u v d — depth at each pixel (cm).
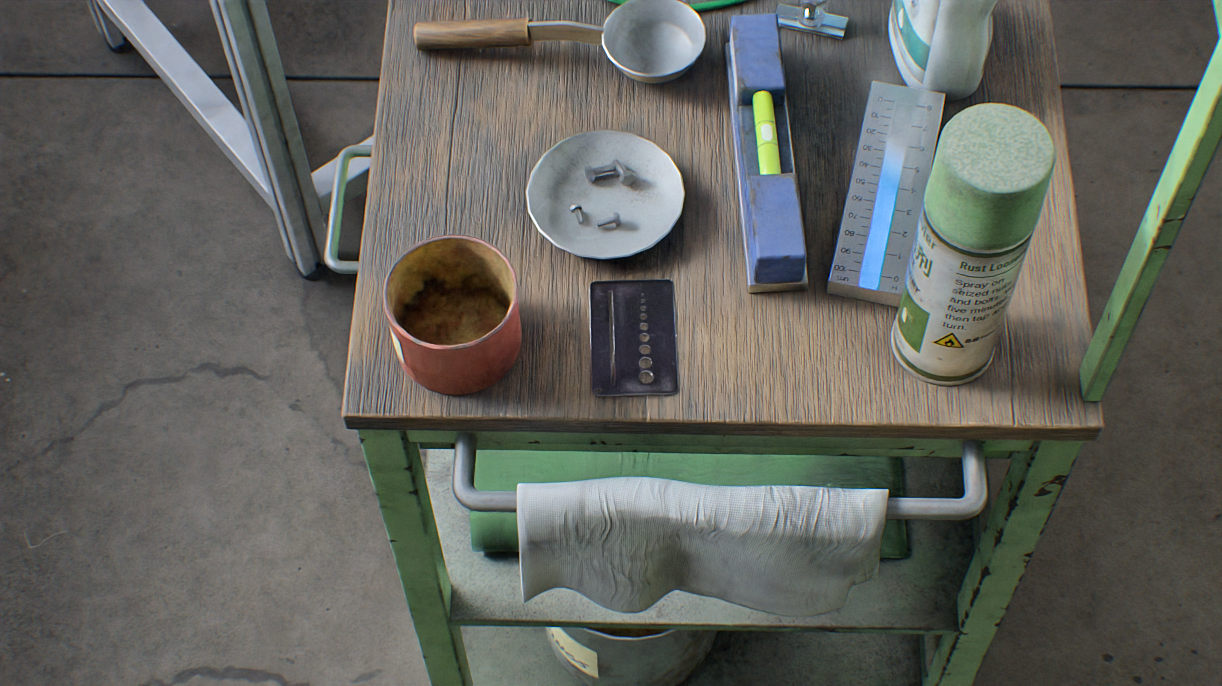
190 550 194.0
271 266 212.5
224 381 204.6
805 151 120.9
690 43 124.5
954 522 145.1
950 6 114.3
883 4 127.3
